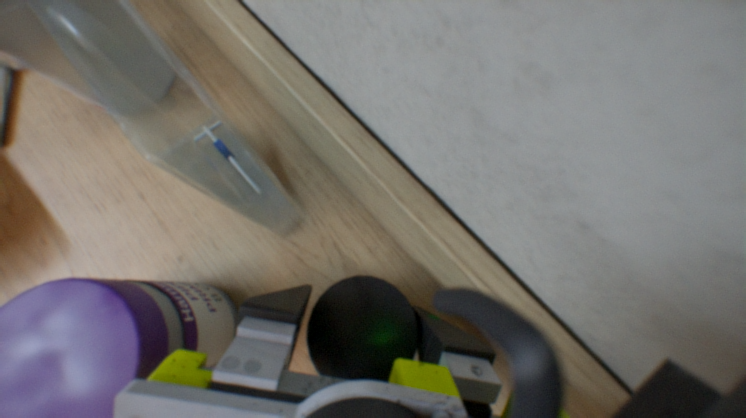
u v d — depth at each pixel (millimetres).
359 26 115
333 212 236
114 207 233
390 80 124
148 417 89
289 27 169
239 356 105
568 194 89
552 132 79
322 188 242
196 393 91
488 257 149
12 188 235
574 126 73
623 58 56
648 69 54
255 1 183
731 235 62
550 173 89
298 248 227
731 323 75
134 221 230
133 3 292
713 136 53
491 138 99
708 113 52
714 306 76
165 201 235
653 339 103
